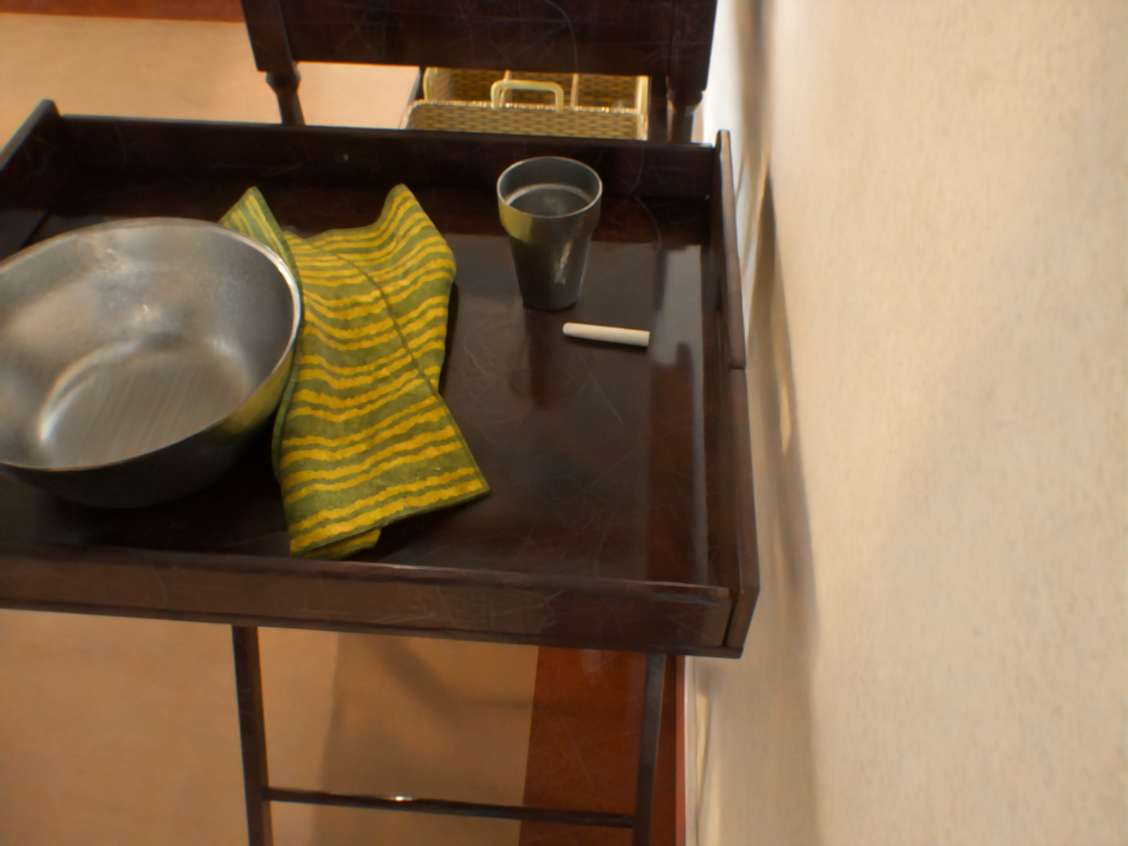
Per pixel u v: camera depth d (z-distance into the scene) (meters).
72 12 2.415
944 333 0.347
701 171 0.813
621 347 0.716
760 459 0.746
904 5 0.424
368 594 0.538
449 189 0.843
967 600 0.310
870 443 0.436
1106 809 0.220
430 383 0.662
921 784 0.343
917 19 0.403
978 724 0.296
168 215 0.817
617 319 0.736
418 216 0.761
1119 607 0.220
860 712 0.426
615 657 1.271
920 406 0.369
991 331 0.304
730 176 0.749
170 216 0.816
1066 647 0.243
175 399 0.678
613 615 0.536
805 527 0.565
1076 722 0.236
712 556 0.597
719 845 0.845
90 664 1.260
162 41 2.322
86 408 0.671
